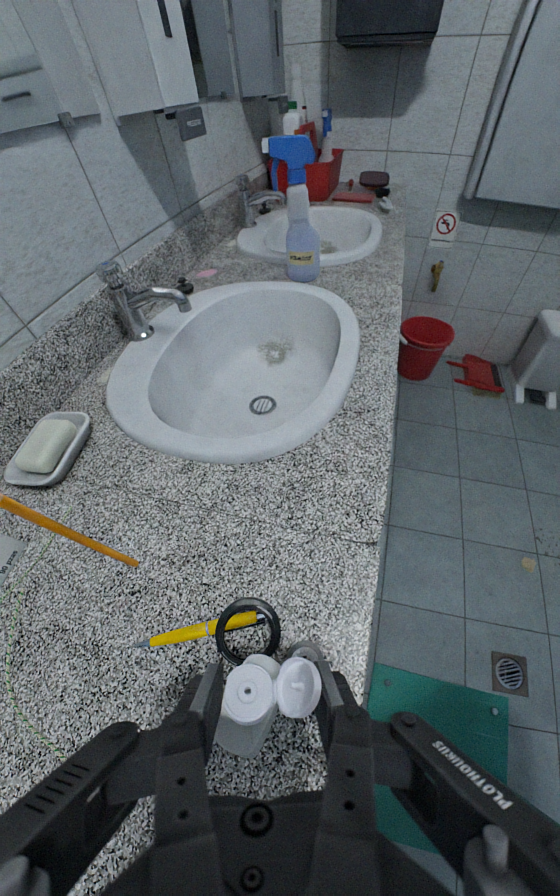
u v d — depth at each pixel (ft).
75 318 1.379
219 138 2.179
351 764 0.223
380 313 1.725
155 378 1.479
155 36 1.036
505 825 0.174
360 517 1.022
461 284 4.469
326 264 2.117
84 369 1.500
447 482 4.092
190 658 0.809
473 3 2.160
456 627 3.107
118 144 1.371
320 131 3.266
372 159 3.408
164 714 0.736
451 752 0.247
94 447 1.253
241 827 0.182
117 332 1.661
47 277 1.242
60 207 1.200
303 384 2.017
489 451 4.347
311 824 0.186
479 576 3.384
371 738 0.289
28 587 0.930
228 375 2.081
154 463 1.189
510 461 4.234
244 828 0.181
